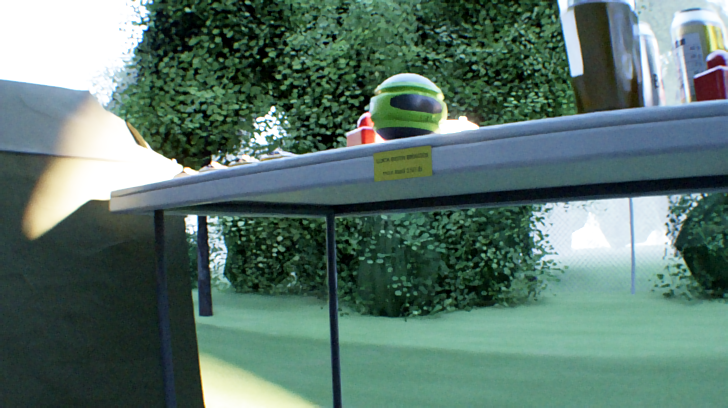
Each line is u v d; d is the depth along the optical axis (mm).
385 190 1025
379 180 613
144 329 1028
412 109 636
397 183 909
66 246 928
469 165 552
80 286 940
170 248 1106
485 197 1142
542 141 508
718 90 446
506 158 529
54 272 904
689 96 520
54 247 910
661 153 447
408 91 645
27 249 868
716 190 901
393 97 641
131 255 1030
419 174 584
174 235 1119
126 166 1047
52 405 855
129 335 1002
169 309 1081
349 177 637
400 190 1035
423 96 640
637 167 759
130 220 1039
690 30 510
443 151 569
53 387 864
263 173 718
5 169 841
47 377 858
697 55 507
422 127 645
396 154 601
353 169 634
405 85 642
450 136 564
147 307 1041
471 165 551
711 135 417
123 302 1003
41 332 865
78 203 957
